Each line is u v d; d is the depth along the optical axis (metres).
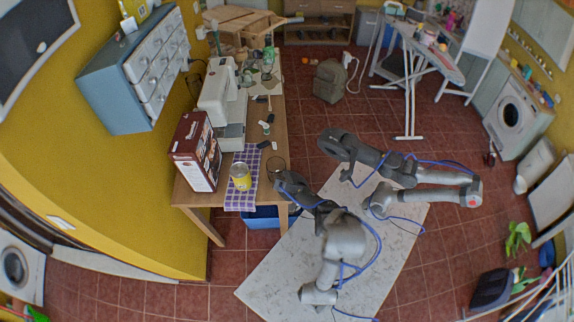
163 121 0.968
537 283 1.024
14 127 0.222
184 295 1.347
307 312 0.703
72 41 0.365
